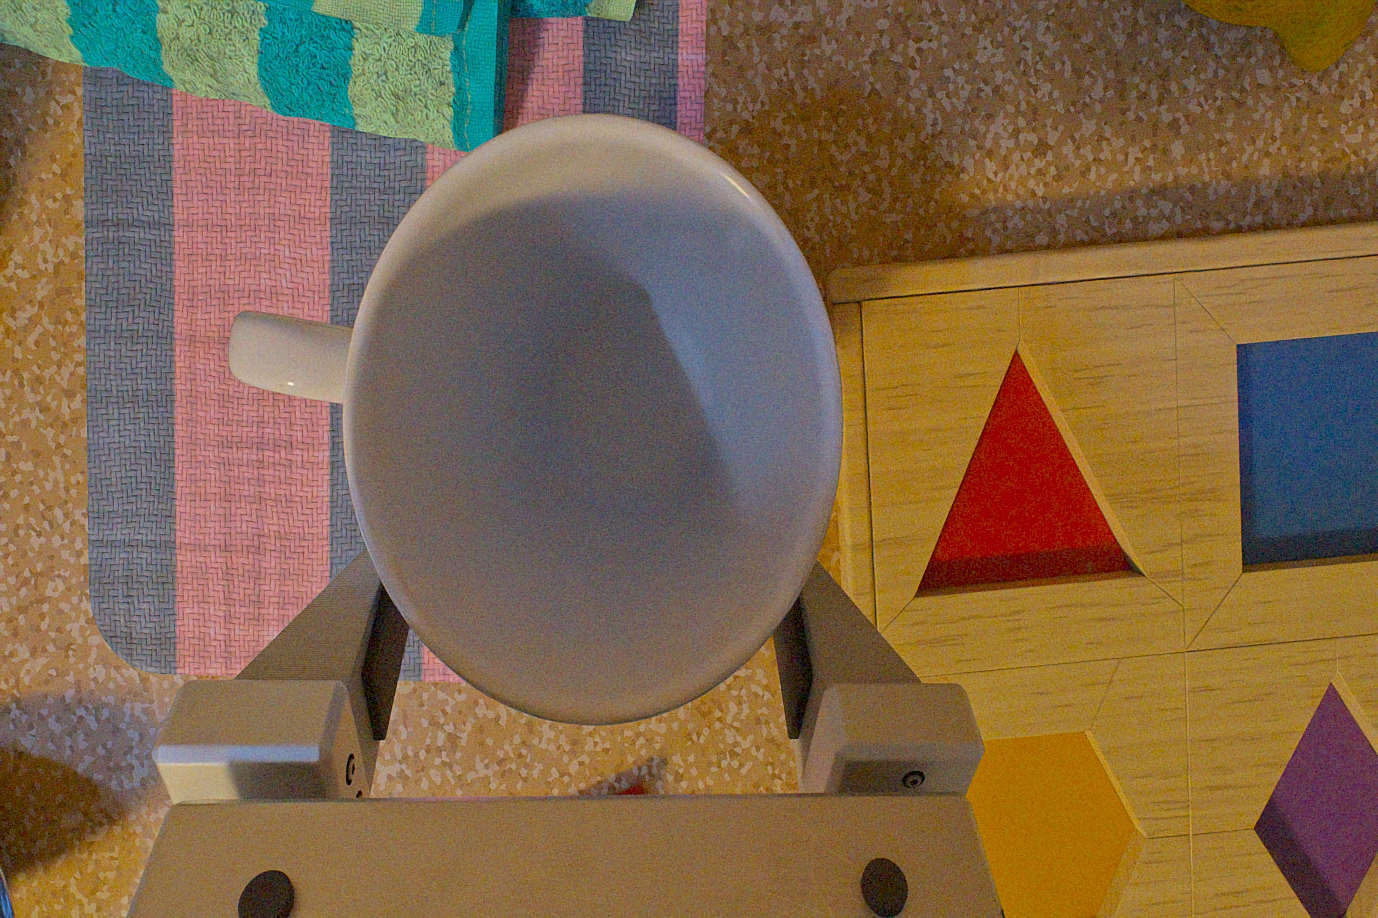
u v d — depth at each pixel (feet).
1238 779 0.784
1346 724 0.805
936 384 0.761
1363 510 0.795
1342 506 0.795
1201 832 0.786
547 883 0.352
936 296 0.757
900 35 0.784
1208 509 0.771
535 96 0.776
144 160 0.774
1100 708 0.779
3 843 0.808
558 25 0.773
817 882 0.364
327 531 0.793
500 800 0.375
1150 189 0.795
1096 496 0.785
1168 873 0.788
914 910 0.360
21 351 0.785
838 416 0.455
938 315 0.758
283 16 0.725
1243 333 0.764
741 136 0.786
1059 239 0.796
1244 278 0.761
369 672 0.450
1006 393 0.784
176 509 0.790
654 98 0.778
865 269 0.756
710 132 0.785
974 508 0.789
